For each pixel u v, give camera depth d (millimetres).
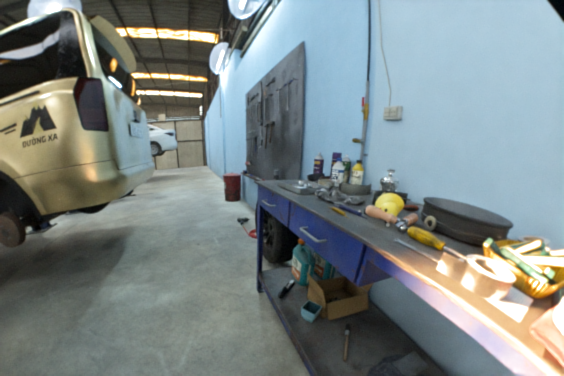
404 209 721
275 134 2302
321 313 1096
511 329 169
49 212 1146
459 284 277
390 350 858
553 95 204
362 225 543
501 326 179
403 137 854
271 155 2517
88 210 2622
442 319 750
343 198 775
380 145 1008
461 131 574
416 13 534
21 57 1030
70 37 791
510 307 204
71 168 1068
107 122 1152
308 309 1134
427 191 790
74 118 971
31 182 1001
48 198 1099
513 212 442
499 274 246
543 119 268
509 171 433
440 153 690
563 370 81
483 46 358
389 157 967
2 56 861
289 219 898
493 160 481
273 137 2371
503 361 174
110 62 1732
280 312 1161
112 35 1171
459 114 560
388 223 530
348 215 627
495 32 287
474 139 532
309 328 1039
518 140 374
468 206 549
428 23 511
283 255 1733
